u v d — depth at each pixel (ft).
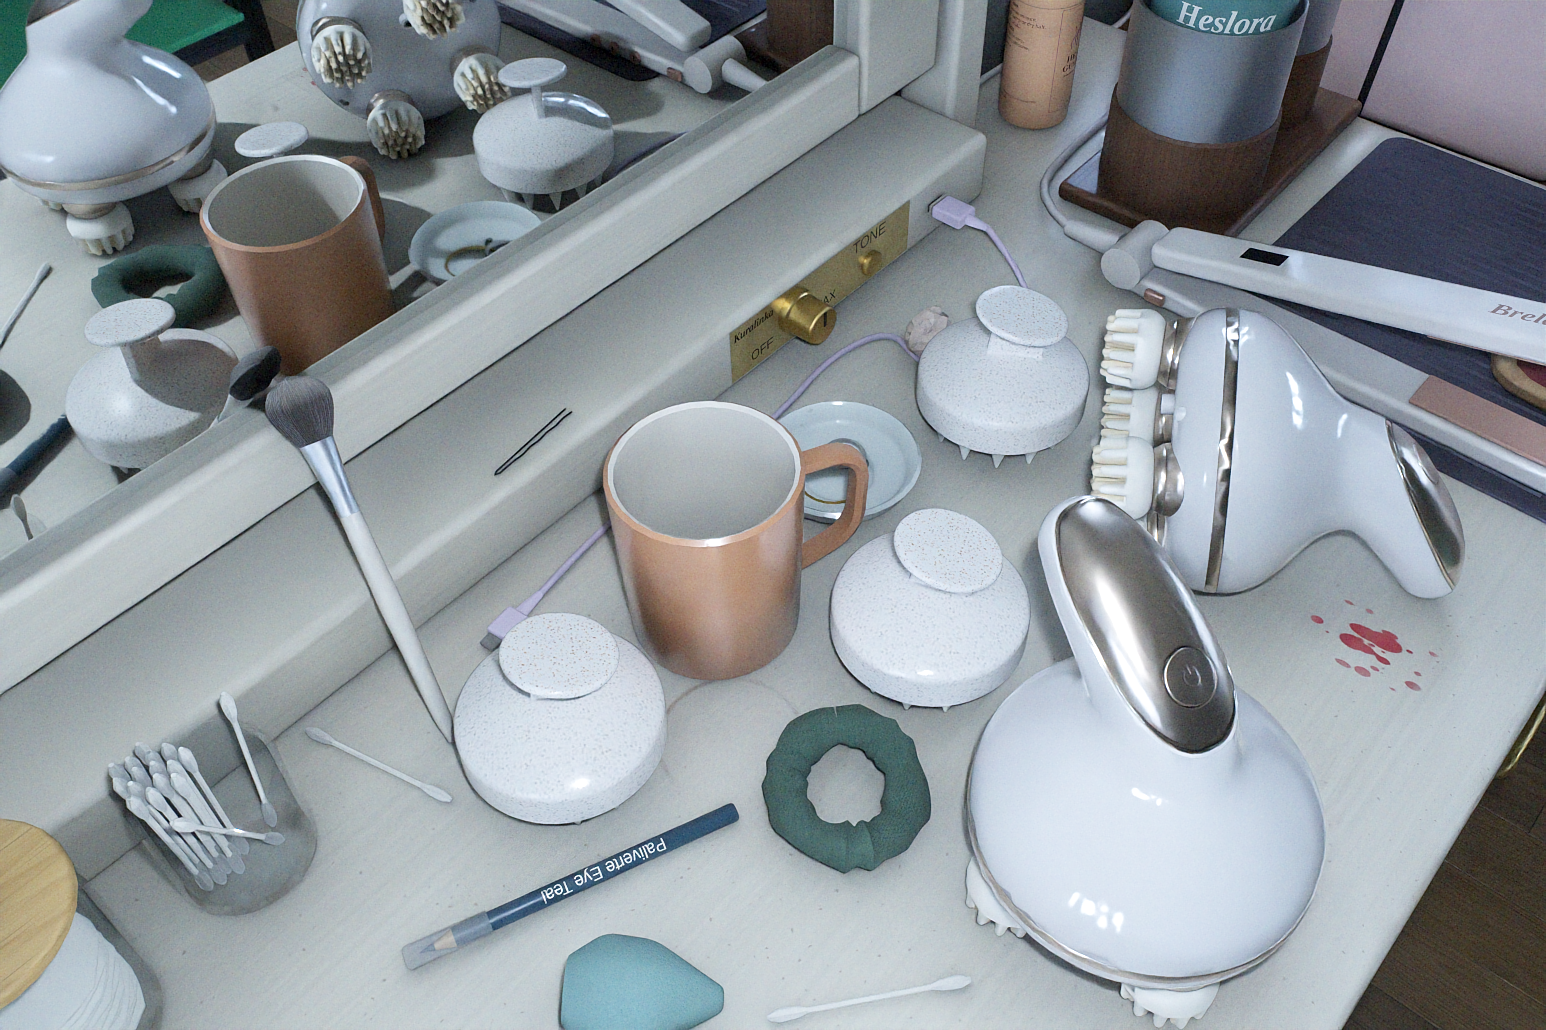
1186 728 1.407
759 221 2.451
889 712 1.919
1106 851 1.458
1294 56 2.447
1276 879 1.462
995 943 1.688
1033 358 2.175
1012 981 1.656
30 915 1.416
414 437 2.096
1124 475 1.818
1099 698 1.450
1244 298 2.426
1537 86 2.779
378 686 1.966
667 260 2.380
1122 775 1.459
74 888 1.444
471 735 1.748
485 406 2.140
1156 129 2.511
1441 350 2.395
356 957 1.692
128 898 1.751
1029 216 2.691
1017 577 1.913
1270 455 1.767
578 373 2.187
